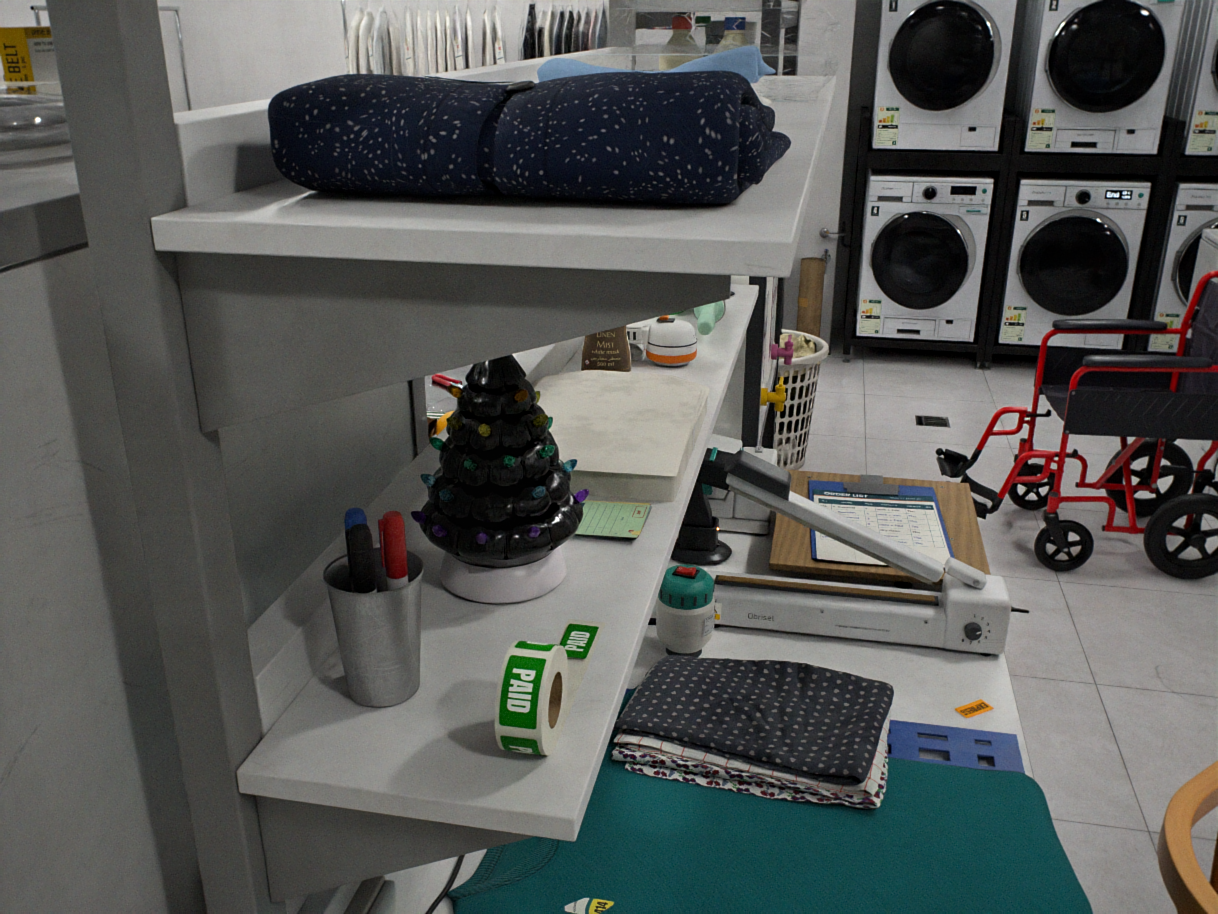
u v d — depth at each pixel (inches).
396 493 40.46
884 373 227.00
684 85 23.14
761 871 46.95
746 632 66.33
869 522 73.89
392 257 22.33
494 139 23.60
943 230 213.16
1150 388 153.60
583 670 32.71
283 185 27.38
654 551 39.94
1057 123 208.94
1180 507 140.33
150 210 23.24
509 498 35.00
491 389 34.81
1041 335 223.87
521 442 34.92
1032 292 218.19
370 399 44.66
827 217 234.84
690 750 53.48
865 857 47.70
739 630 66.55
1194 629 132.86
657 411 50.27
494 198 25.36
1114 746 111.82
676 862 47.46
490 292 22.94
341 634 30.29
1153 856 97.27
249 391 25.04
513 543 34.99
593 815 50.24
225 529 27.17
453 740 29.62
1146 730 114.28
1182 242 212.01
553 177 23.36
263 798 29.60
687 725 54.77
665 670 59.39
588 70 41.04
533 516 35.22
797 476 81.59
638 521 41.81
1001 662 63.18
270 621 31.98
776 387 91.49
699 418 50.73
